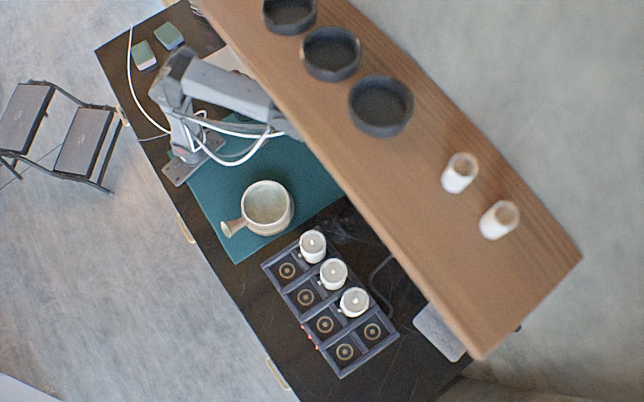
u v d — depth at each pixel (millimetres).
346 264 976
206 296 1871
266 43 689
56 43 2492
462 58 558
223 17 716
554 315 710
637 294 465
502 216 504
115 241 1972
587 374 690
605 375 628
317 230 1007
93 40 2476
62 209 2040
